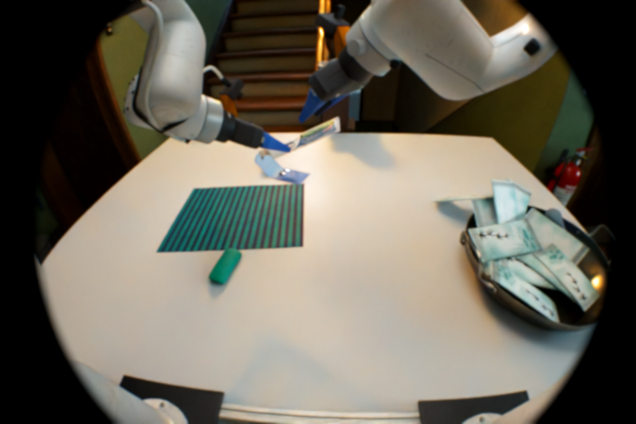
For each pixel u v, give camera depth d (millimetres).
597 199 1708
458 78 226
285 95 2246
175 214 718
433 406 330
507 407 316
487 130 1872
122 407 207
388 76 4606
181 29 276
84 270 553
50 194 1645
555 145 1272
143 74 265
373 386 378
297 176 847
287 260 580
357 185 820
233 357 414
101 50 1042
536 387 351
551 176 1327
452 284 522
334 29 322
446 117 2628
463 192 783
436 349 419
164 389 346
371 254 591
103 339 425
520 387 356
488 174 871
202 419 319
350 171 891
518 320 449
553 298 477
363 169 900
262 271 557
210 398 341
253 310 484
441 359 405
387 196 770
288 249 607
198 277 545
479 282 522
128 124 1337
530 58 181
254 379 388
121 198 790
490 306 477
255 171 901
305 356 417
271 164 893
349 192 790
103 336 429
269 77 2120
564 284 462
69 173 1769
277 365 405
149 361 401
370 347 427
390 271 552
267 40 2410
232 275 549
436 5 182
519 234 546
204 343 432
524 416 185
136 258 586
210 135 399
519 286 448
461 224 667
